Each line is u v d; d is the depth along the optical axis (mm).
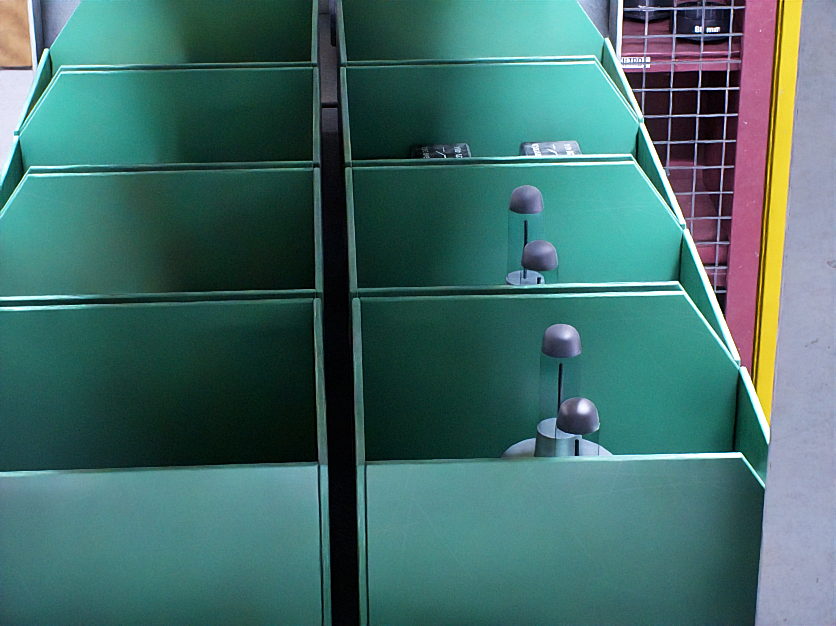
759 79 3032
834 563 649
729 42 3016
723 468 679
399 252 918
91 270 915
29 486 671
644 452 816
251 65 1024
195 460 809
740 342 3211
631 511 685
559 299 787
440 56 1155
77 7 1135
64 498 673
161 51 1147
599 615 701
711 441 815
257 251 915
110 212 904
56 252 911
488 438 811
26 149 1029
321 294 791
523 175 906
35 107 1030
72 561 683
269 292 790
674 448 816
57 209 902
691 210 3127
